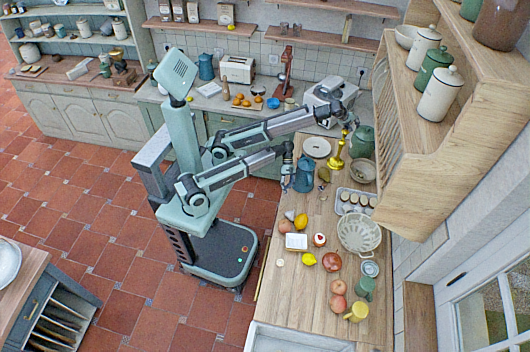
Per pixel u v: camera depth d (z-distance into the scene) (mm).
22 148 3249
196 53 2624
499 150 733
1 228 2550
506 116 654
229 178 1418
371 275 1454
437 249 1040
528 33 668
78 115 2931
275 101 2373
